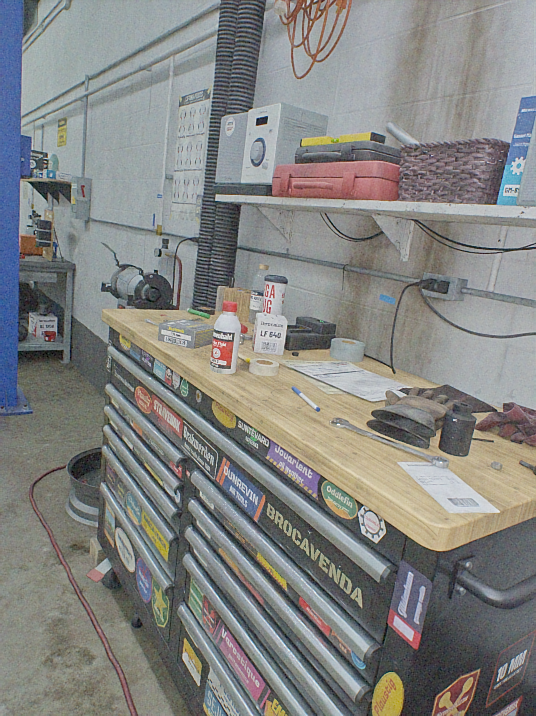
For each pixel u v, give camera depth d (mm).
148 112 3080
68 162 4624
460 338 1373
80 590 1924
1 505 2409
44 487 2608
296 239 1941
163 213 2941
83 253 4309
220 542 1139
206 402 1222
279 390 1132
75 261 4523
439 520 671
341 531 825
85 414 3592
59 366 4571
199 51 2531
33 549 2135
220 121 2081
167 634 1455
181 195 2736
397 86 1524
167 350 1346
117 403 1690
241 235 2260
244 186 1786
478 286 1325
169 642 1445
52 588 1934
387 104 1558
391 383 1303
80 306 4431
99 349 4017
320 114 1685
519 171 1034
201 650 1232
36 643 1685
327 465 824
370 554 774
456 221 1309
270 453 1007
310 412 1017
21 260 4244
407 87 1494
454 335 1388
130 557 1690
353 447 872
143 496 1551
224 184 1935
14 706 1467
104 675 1602
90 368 4235
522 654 954
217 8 2376
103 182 3820
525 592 709
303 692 942
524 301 1206
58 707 1481
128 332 1561
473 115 1323
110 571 1920
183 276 2750
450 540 668
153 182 3048
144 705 1521
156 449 1482
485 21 1289
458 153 1101
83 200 4067
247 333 1698
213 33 2293
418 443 925
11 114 3072
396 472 797
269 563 984
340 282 1749
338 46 1725
